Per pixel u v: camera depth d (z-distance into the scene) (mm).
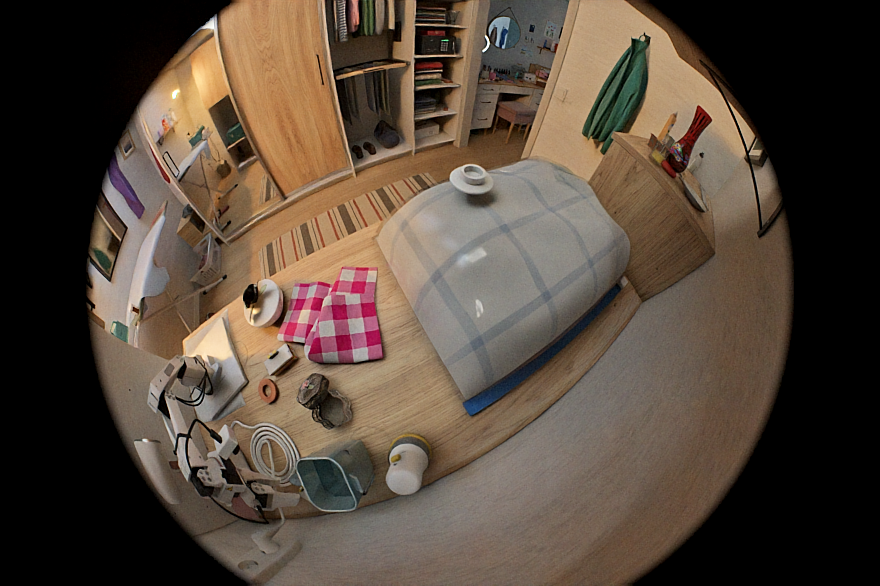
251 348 339
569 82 750
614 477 94
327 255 436
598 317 412
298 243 1508
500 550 81
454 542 111
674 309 252
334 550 107
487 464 265
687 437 60
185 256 1114
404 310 398
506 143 2260
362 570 72
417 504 218
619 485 81
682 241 273
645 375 194
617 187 385
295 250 1481
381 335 376
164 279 538
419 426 317
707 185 376
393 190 1767
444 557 90
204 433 224
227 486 87
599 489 94
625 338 359
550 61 1757
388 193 1750
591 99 719
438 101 1812
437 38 964
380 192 1753
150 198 510
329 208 1670
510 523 114
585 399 274
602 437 161
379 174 1865
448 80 1526
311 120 1162
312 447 280
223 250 1459
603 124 693
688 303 214
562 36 509
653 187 293
